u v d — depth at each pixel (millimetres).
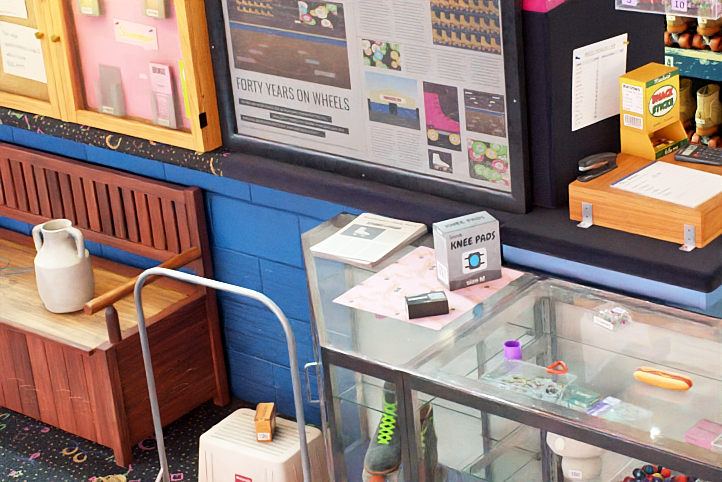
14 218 6722
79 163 6355
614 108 5193
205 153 5769
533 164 5044
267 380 6232
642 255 4743
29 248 6645
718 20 6477
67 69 6040
